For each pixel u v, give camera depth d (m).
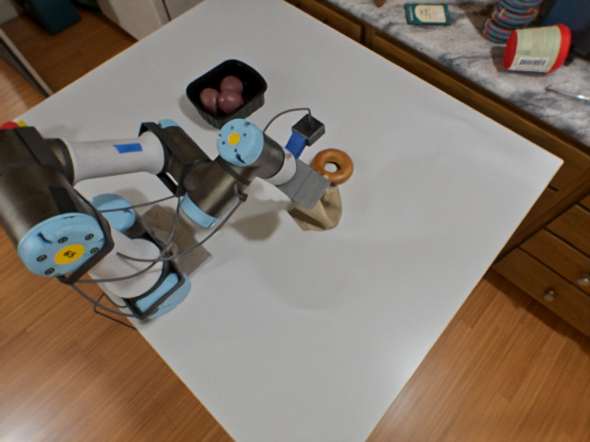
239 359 0.716
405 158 0.927
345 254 0.812
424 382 1.485
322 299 0.768
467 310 1.613
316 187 0.622
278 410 0.677
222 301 0.768
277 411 0.676
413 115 0.989
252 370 0.707
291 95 1.025
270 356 0.719
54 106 1.013
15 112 2.143
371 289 0.777
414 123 0.977
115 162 0.493
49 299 1.648
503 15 0.978
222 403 0.682
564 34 0.894
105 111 1.004
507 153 0.931
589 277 1.212
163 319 0.752
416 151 0.936
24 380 1.499
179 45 1.120
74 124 0.984
